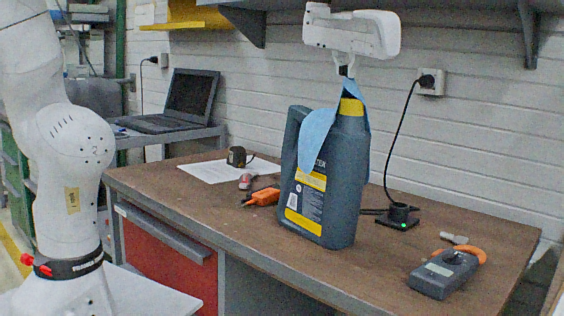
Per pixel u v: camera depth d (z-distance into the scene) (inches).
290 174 33.75
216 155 58.03
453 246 32.30
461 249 30.09
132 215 44.30
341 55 29.13
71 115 21.70
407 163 45.77
